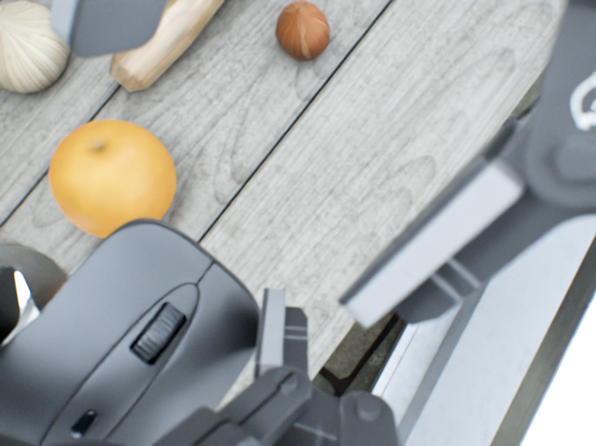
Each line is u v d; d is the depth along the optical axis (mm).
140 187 281
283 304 147
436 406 892
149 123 346
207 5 329
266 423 105
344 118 342
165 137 344
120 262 148
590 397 375
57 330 139
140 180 281
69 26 93
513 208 69
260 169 340
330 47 350
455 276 78
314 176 336
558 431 373
